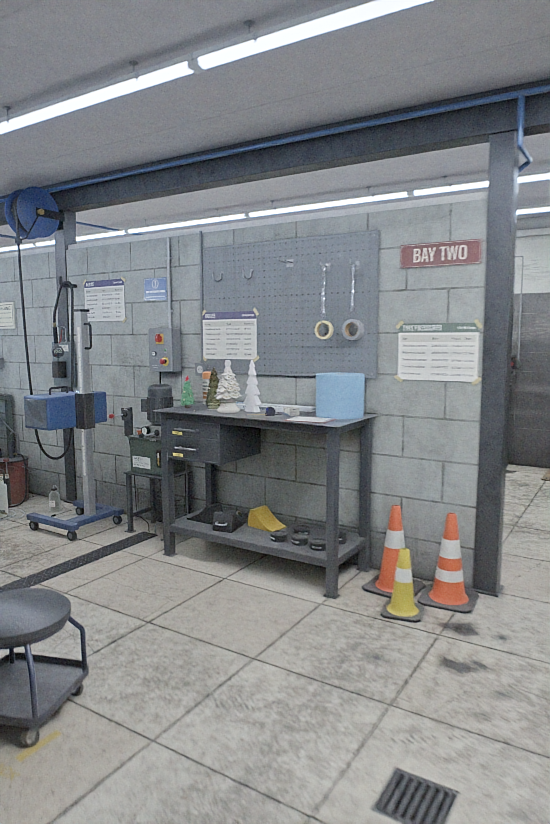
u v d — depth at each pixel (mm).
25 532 4045
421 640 2592
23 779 1767
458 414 3048
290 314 3495
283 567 3427
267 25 2199
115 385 4370
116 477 4469
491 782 1751
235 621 2775
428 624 2736
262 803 1679
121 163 3965
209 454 3350
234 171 3596
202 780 1768
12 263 4872
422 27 2212
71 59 2458
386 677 2310
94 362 4465
